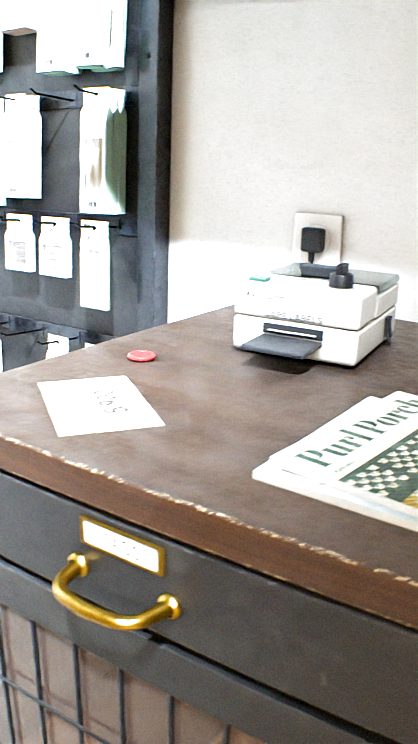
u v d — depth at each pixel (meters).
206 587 0.465
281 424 0.589
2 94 1.379
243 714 0.477
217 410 0.617
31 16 1.224
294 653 0.436
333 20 0.993
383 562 0.387
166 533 0.468
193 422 0.587
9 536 0.583
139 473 0.490
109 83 1.220
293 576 0.416
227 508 0.445
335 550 0.399
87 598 0.544
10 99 1.278
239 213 1.172
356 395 0.668
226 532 0.437
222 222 1.196
